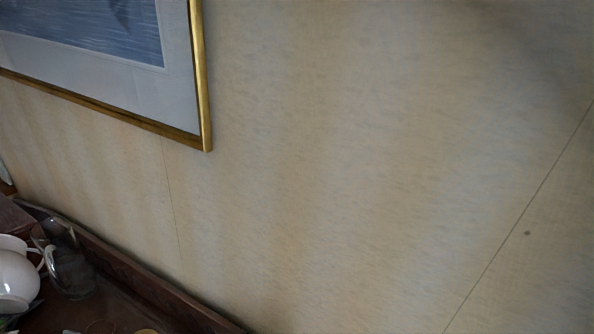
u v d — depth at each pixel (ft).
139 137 2.093
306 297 1.917
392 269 1.475
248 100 1.474
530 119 0.958
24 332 2.848
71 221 3.620
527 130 0.974
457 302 1.377
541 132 0.958
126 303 3.061
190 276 2.640
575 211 1.005
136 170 2.309
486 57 0.945
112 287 3.208
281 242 1.803
